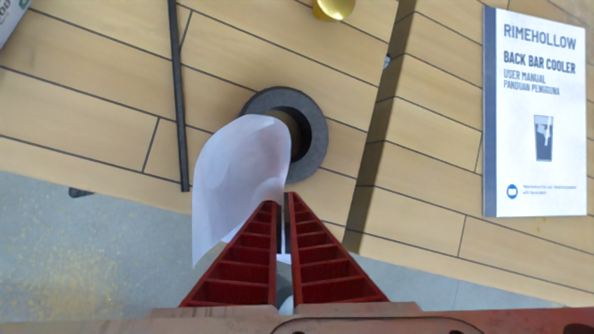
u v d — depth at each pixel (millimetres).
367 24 359
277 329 66
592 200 464
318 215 337
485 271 403
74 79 274
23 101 263
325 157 341
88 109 276
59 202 1052
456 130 394
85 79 276
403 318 69
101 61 280
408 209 371
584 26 467
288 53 331
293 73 332
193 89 302
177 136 293
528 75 427
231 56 314
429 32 385
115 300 1094
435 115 385
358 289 105
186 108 300
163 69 295
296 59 334
